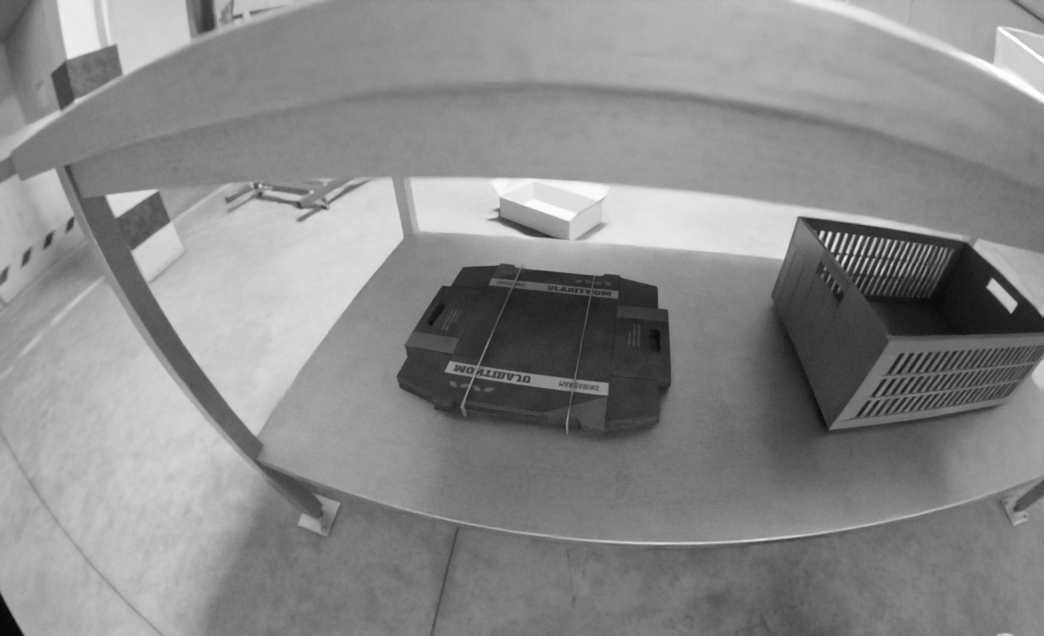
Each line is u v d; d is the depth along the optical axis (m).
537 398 0.643
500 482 0.538
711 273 1.031
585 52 0.105
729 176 0.173
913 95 0.101
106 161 0.163
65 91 0.564
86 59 0.597
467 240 1.095
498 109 0.160
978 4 3.487
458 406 0.632
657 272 1.020
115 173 0.170
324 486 0.482
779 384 0.726
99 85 0.709
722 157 0.168
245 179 0.180
